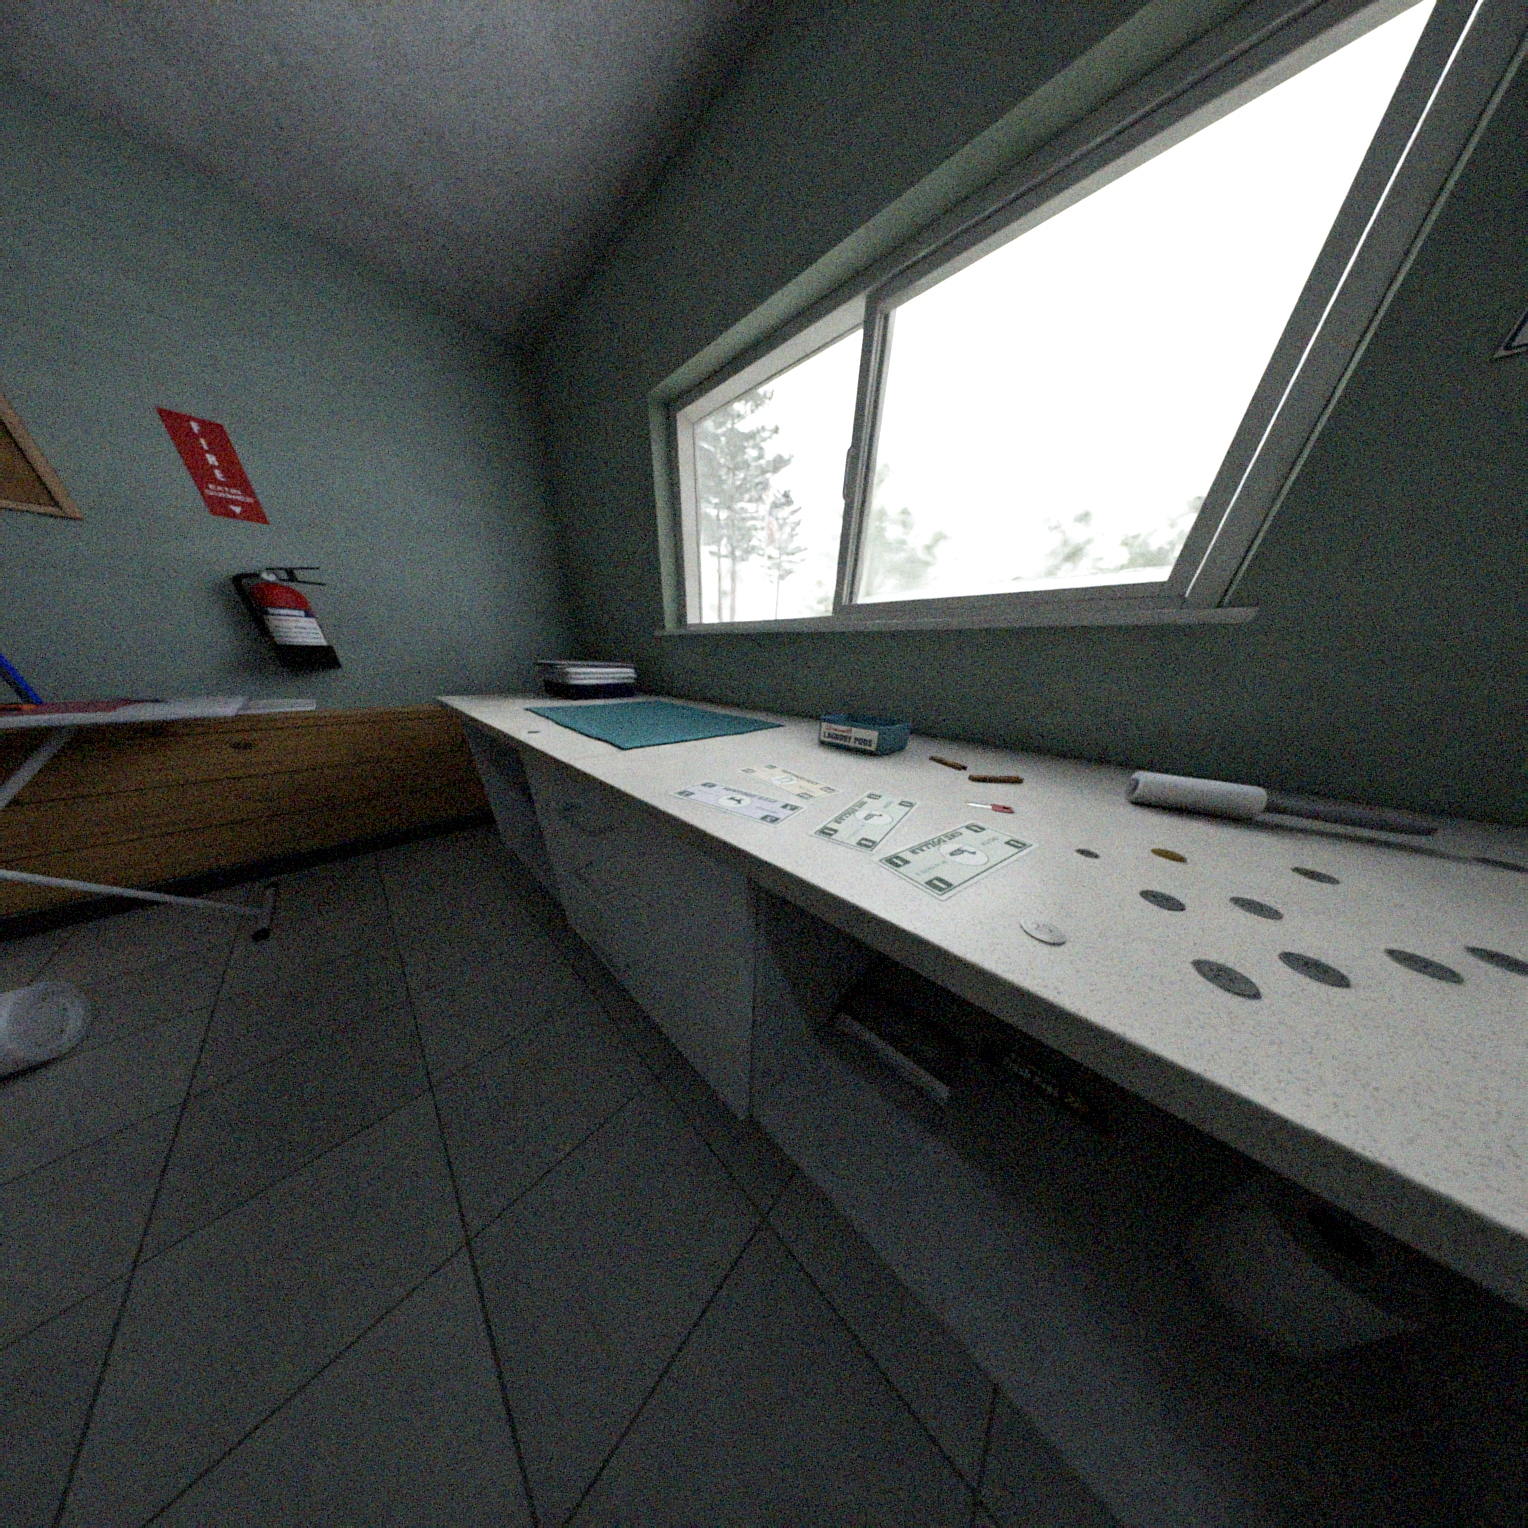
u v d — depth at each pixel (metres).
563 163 0.849
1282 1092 0.146
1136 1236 0.503
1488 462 0.381
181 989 0.909
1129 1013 0.178
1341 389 0.424
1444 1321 0.396
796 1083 0.670
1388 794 0.480
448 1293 0.494
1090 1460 0.360
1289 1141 0.139
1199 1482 0.351
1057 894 0.269
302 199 0.935
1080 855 0.327
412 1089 0.720
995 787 0.501
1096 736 0.654
